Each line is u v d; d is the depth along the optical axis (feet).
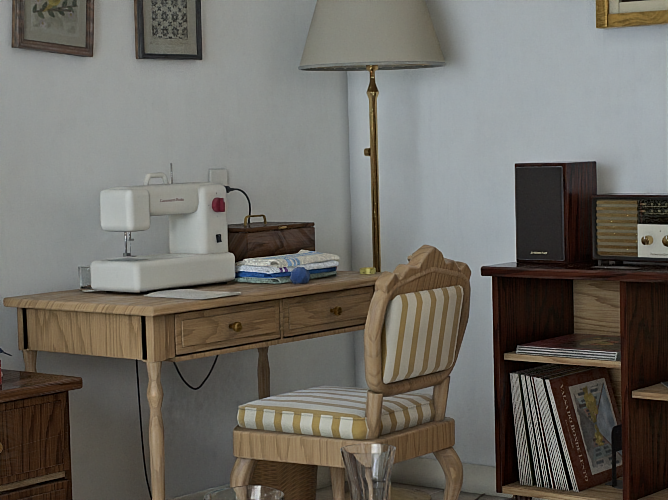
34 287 14.719
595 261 15.523
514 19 16.718
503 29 16.807
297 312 14.570
